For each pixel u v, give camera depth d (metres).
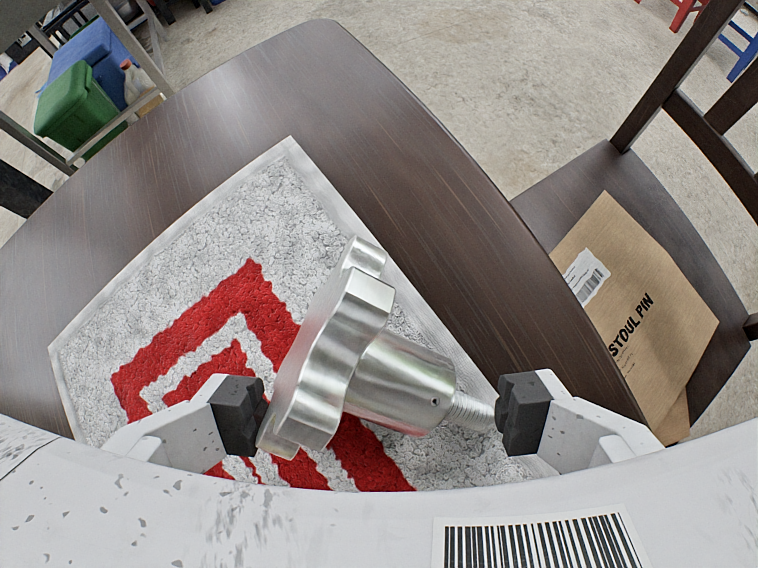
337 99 0.153
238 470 0.106
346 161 0.141
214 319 0.123
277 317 0.121
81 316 0.131
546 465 0.097
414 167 0.137
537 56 1.096
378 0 1.281
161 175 0.153
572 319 0.114
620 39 1.111
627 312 0.378
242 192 0.138
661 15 1.164
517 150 0.978
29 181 0.801
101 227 0.150
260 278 0.126
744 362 0.700
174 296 0.128
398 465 0.103
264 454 0.108
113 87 1.124
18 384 0.130
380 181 0.137
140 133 0.166
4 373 0.133
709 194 0.868
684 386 0.341
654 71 1.044
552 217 0.438
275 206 0.134
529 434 0.077
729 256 0.800
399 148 0.141
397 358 0.083
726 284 0.376
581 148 0.962
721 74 1.024
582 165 0.456
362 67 0.158
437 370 0.087
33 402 0.126
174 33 1.426
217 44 1.315
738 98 0.248
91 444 0.113
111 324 0.128
